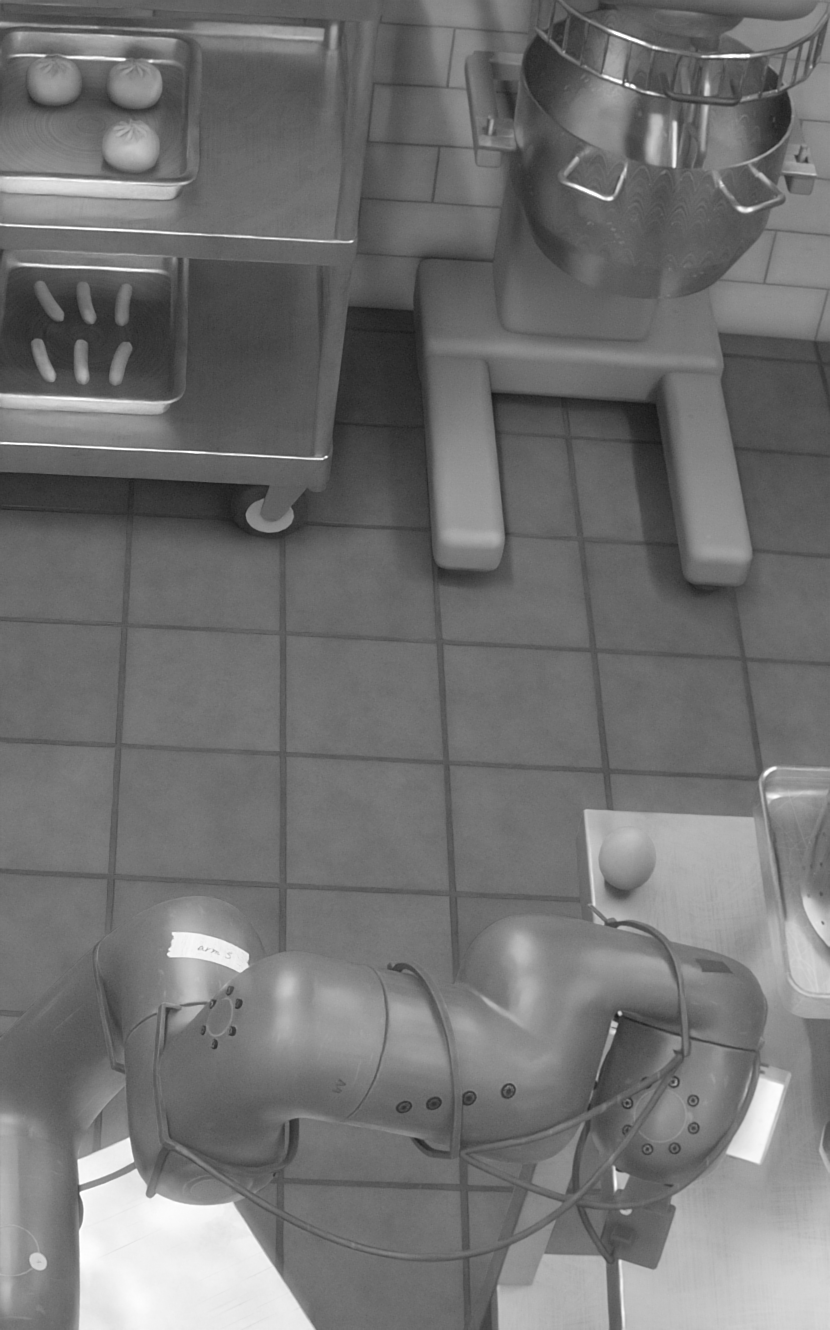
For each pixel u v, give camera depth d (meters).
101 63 3.213
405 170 3.493
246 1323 1.688
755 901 1.901
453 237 3.576
